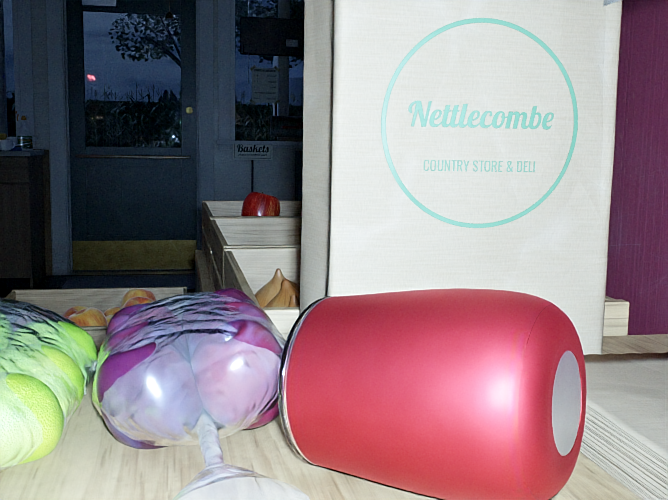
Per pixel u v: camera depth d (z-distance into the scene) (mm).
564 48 489
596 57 495
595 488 367
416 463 322
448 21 471
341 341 345
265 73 6209
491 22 477
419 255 489
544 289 509
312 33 558
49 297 1656
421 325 328
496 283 503
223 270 987
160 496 351
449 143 482
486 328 315
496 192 491
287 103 8719
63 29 5819
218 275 1115
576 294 513
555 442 316
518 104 487
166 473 375
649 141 776
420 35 468
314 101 560
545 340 313
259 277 970
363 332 341
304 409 349
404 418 318
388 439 325
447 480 319
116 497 349
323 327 356
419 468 323
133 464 385
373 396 327
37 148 5885
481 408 303
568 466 330
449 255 493
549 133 493
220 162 6151
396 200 482
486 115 483
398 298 352
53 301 1658
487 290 343
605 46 496
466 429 305
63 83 5862
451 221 490
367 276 485
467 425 305
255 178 6218
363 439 333
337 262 482
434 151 481
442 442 311
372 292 487
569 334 332
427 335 324
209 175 6132
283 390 355
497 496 316
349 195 479
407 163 479
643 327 789
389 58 468
